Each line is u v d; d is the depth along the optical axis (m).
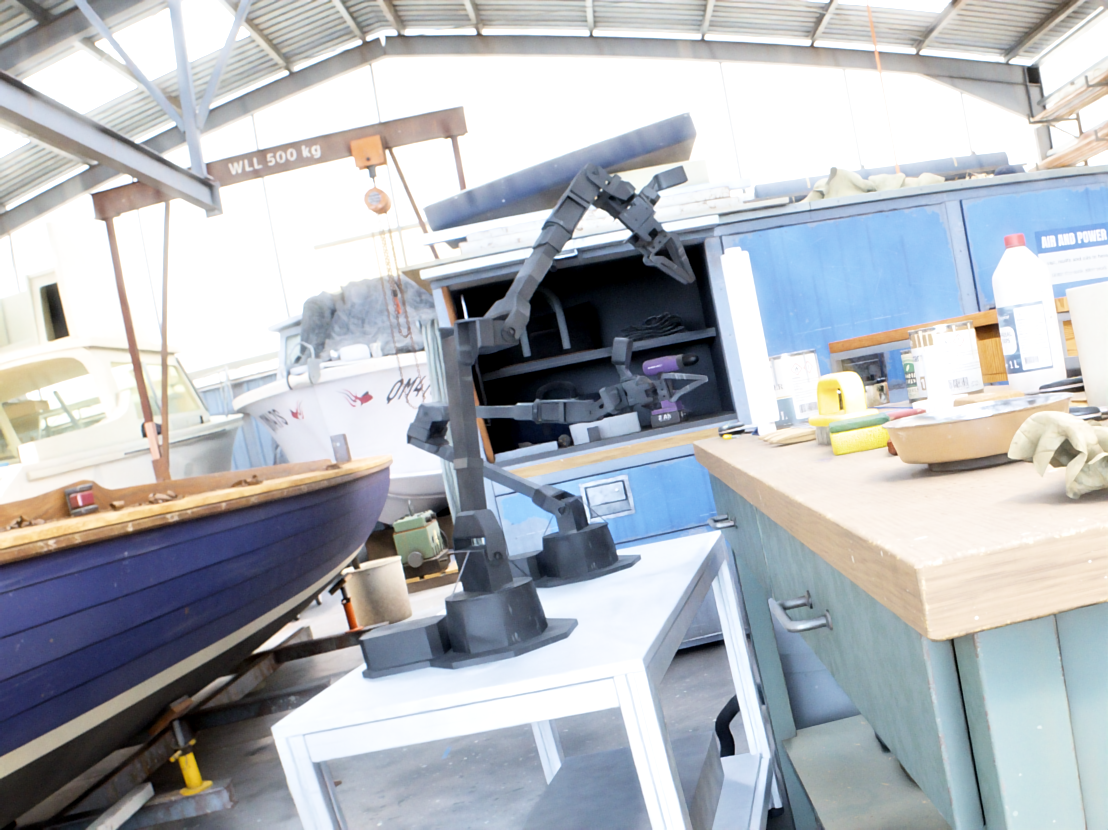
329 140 6.606
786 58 13.517
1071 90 12.208
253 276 12.458
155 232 12.015
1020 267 1.641
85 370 8.648
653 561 2.034
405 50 12.279
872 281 3.886
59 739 1.966
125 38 9.262
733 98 13.621
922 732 0.663
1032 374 1.674
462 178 6.869
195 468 8.528
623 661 1.294
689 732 3.097
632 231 1.626
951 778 0.628
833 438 1.180
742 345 1.724
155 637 2.255
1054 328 1.674
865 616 0.762
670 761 1.336
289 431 7.870
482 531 1.443
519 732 3.380
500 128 12.942
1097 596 0.546
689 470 3.837
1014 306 1.653
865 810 1.789
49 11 7.974
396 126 6.708
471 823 2.651
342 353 7.848
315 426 7.548
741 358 1.733
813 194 4.128
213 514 2.470
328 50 12.132
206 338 12.433
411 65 12.509
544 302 4.392
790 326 3.840
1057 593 0.540
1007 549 0.529
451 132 6.777
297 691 3.754
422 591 7.029
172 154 11.892
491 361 4.377
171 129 11.667
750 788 2.170
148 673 2.284
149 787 2.685
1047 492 0.665
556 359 4.066
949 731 0.622
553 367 4.086
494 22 12.446
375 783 3.096
